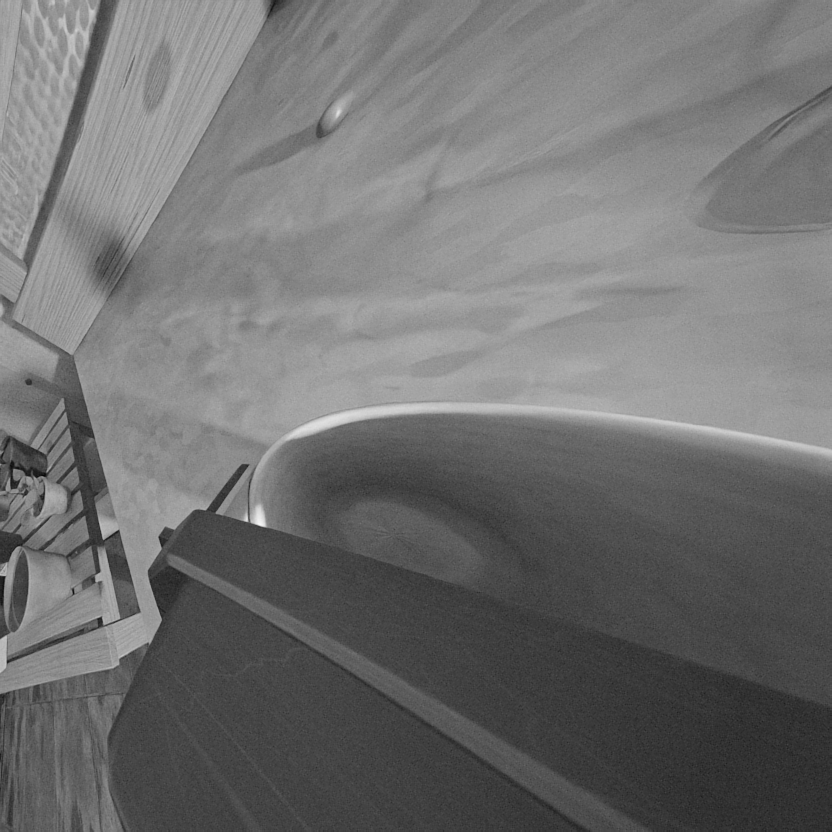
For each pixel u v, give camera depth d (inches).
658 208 5.04
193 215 12.67
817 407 4.26
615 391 4.77
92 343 18.69
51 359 117.25
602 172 5.39
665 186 5.07
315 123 9.02
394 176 7.11
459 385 5.52
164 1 10.71
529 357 5.19
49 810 55.35
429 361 5.82
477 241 5.91
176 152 13.50
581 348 4.98
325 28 9.73
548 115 5.92
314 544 2.25
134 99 11.88
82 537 19.04
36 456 26.31
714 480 2.60
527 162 5.87
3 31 10.56
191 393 10.31
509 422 2.89
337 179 8.03
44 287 16.39
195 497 9.15
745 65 5.11
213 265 10.89
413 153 7.00
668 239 4.93
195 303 11.23
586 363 4.93
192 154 13.86
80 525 19.61
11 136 373.64
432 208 6.47
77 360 20.22
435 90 7.11
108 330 17.14
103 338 17.47
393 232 6.78
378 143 7.57
